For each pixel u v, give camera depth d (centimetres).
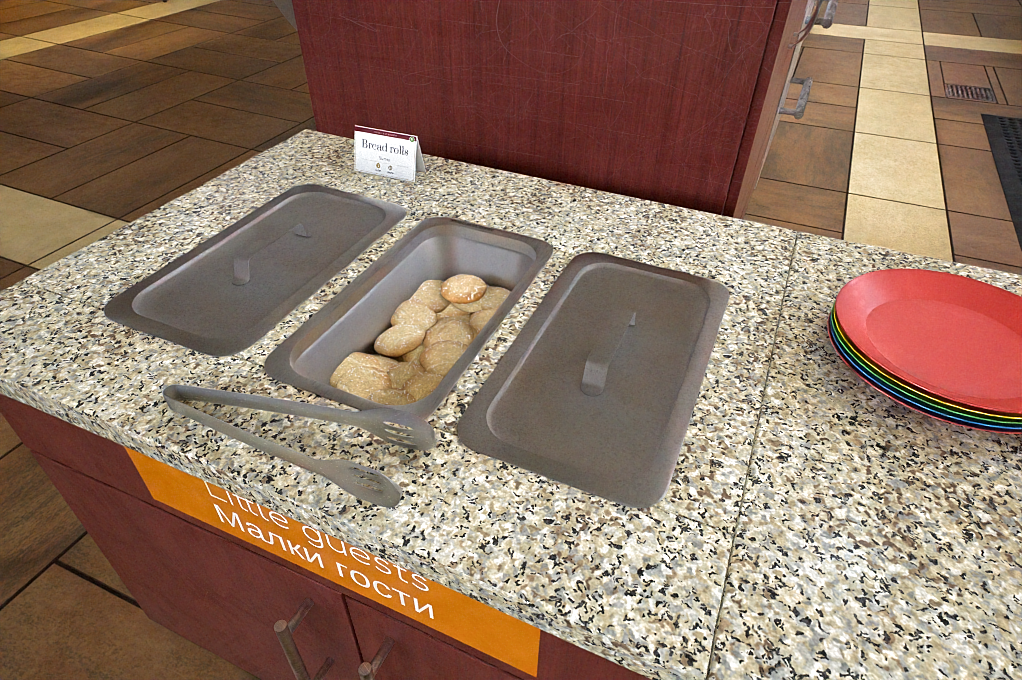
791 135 265.9
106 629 104.5
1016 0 447.8
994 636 40.2
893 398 53.3
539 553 44.0
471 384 56.9
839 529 45.8
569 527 45.6
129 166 236.2
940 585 42.7
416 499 47.3
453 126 122.8
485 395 55.4
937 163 245.3
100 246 73.9
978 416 50.5
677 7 95.2
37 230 200.3
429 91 120.5
